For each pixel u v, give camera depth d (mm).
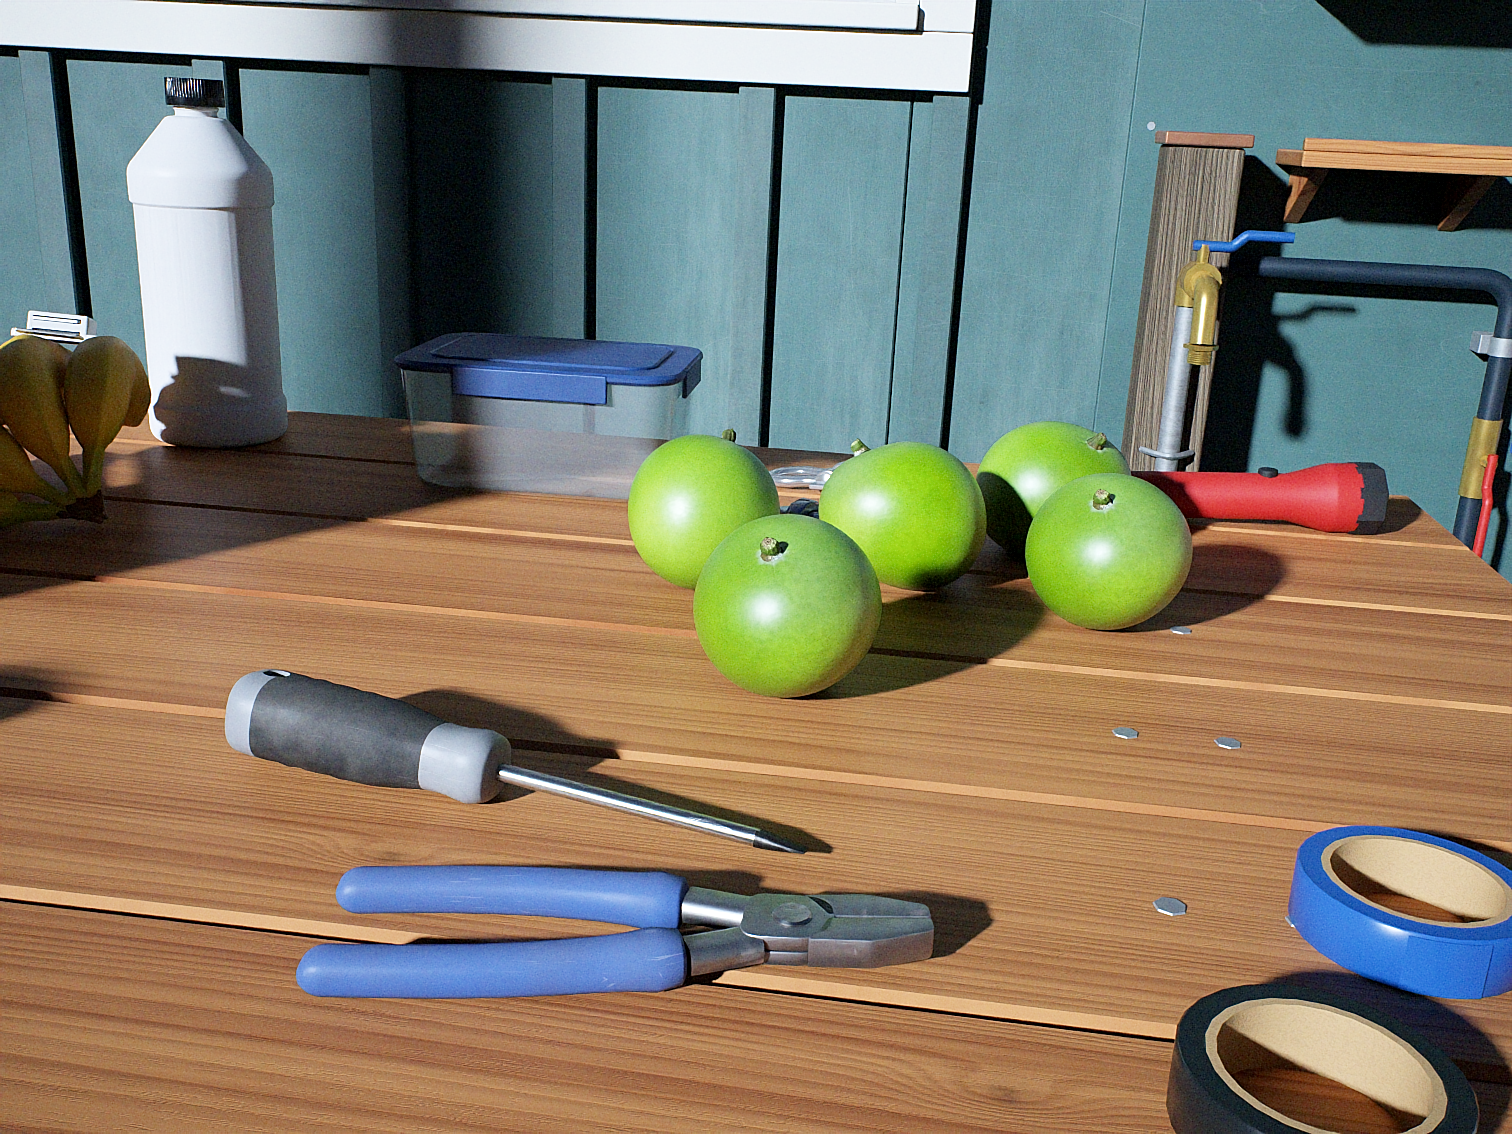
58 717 535
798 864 455
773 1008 381
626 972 378
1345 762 550
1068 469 754
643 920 408
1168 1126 343
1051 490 753
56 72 1951
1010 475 763
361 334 2012
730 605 544
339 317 2009
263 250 933
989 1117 343
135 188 898
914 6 1738
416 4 1819
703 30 1795
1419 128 1729
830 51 1782
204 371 926
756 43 1791
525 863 448
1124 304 1837
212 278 910
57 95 1957
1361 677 639
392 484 880
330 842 455
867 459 702
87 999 371
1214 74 1742
